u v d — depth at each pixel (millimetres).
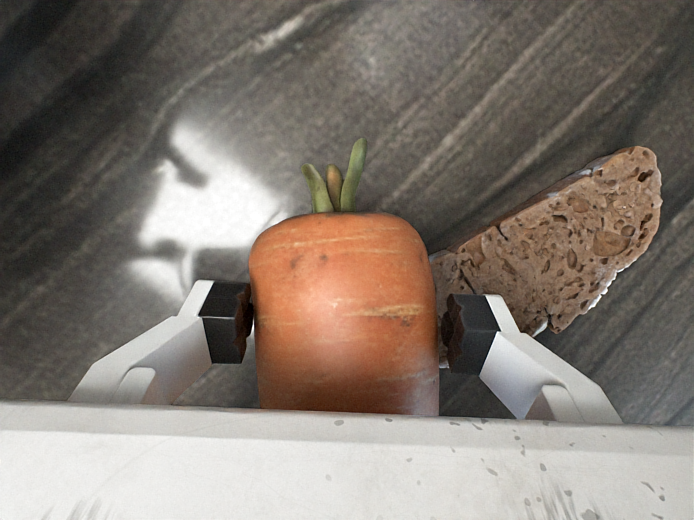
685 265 222
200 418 64
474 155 198
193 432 61
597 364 224
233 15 175
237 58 178
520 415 97
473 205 201
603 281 198
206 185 184
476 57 191
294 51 181
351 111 187
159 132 178
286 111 184
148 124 177
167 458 57
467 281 194
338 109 187
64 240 180
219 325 97
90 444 58
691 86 207
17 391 187
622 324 222
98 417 63
